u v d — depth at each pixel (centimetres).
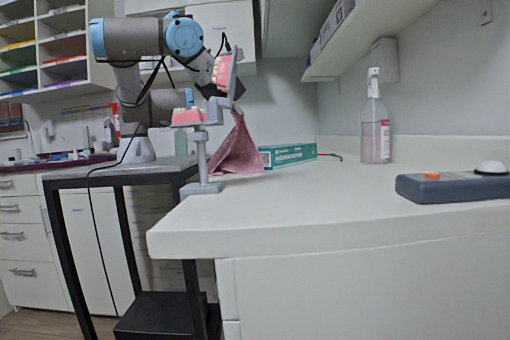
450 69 40.9
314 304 24.3
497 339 25.6
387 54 58.2
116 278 116.5
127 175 61.3
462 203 24.5
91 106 150.9
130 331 77.0
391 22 50.6
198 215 27.5
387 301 24.3
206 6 114.0
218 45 117.3
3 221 112.5
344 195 32.3
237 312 24.7
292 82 148.7
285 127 153.0
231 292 24.3
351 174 47.7
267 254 23.5
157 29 36.7
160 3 113.6
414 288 24.1
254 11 141.7
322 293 24.1
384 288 24.1
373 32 56.9
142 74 121.3
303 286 24.0
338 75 105.3
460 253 23.5
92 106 150.9
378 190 33.6
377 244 23.3
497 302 24.6
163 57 40.9
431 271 23.8
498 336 25.5
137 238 116.5
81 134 153.8
